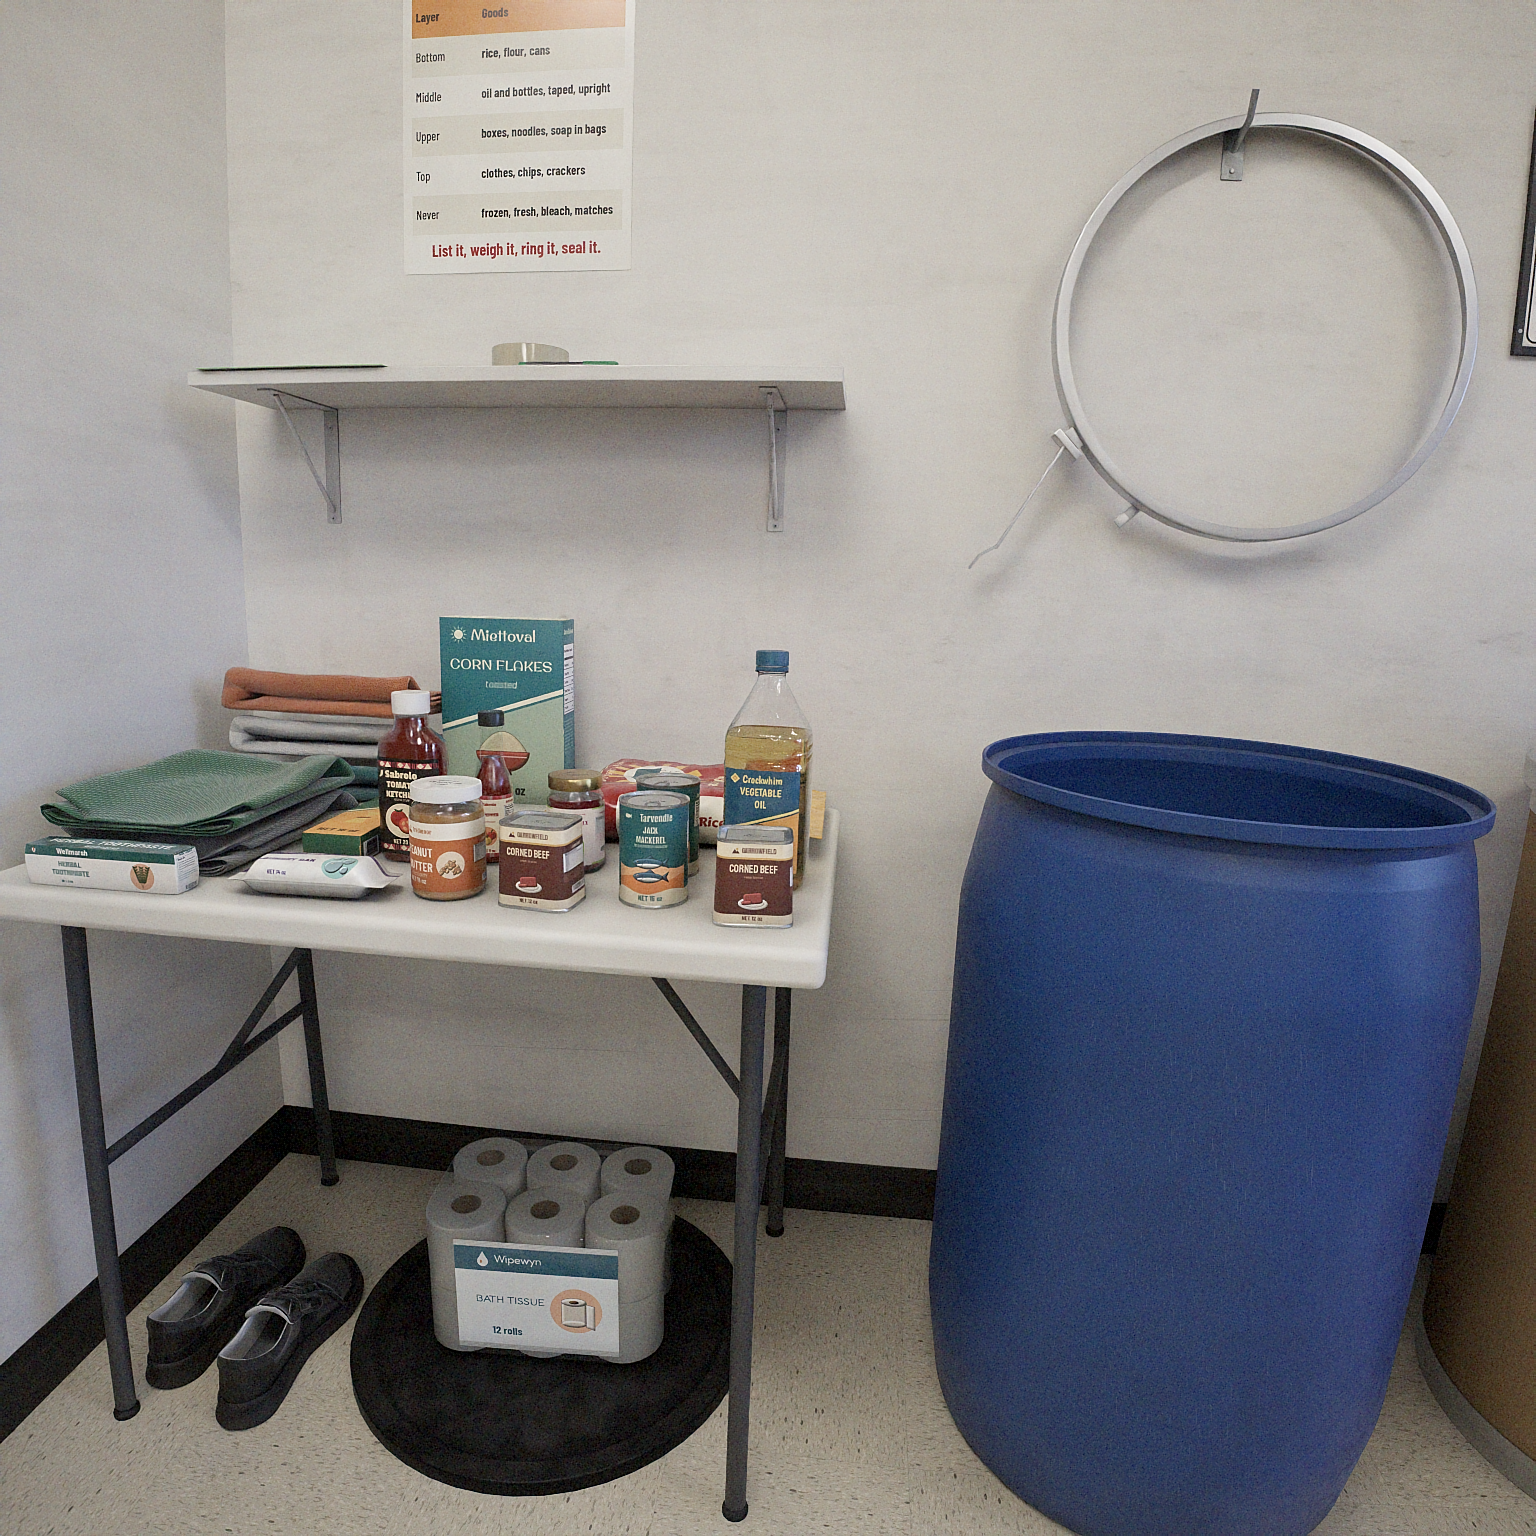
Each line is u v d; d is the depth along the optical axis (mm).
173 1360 1226
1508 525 1336
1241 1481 972
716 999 1614
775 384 1238
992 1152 1083
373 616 1555
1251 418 1351
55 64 1106
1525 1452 1109
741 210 1376
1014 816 1069
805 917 1006
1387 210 1278
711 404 1398
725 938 941
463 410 1476
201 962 1506
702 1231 1602
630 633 1513
